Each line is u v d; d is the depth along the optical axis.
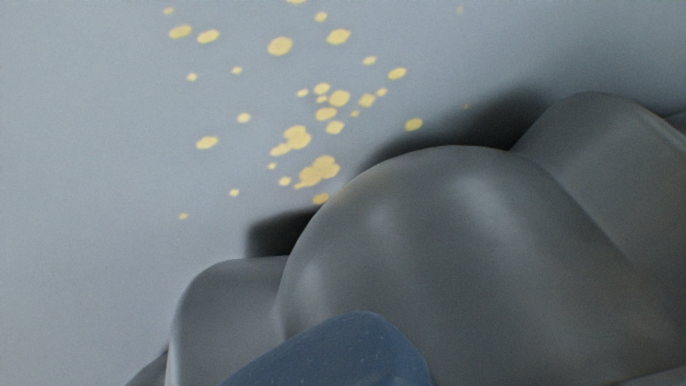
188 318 0.158
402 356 0.105
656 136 0.144
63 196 0.180
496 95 0.191
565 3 0.179
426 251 0.135
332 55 0.174
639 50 0.192
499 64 0.185
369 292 0.135
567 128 0.161
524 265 0.127
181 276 0.203
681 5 0.187
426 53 0.179
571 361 0.110
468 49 0.181
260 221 0.198
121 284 0.200
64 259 0.191
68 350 0.210
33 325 0.202
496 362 0.114
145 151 0.178
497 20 0.178
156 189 0.185
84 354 0.213
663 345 0.113
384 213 0.146
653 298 0.122
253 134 0.182
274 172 0.190
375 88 0.182
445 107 0.190
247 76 0.172
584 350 0.112
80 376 0.218
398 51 0.177
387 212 0.146
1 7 0.149
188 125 0.176
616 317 0.117
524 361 0.112
